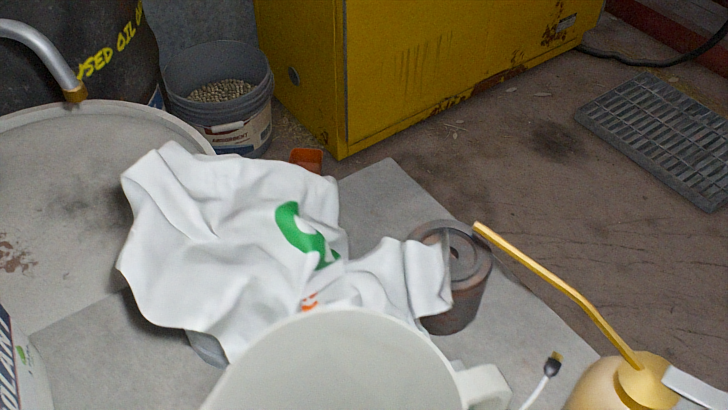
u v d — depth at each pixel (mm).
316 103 1866
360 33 1583
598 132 2025
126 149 932
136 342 567
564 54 2336
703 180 1873
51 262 794
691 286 1648
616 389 420
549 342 570
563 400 533
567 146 2002
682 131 2007
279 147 1992
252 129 1848
